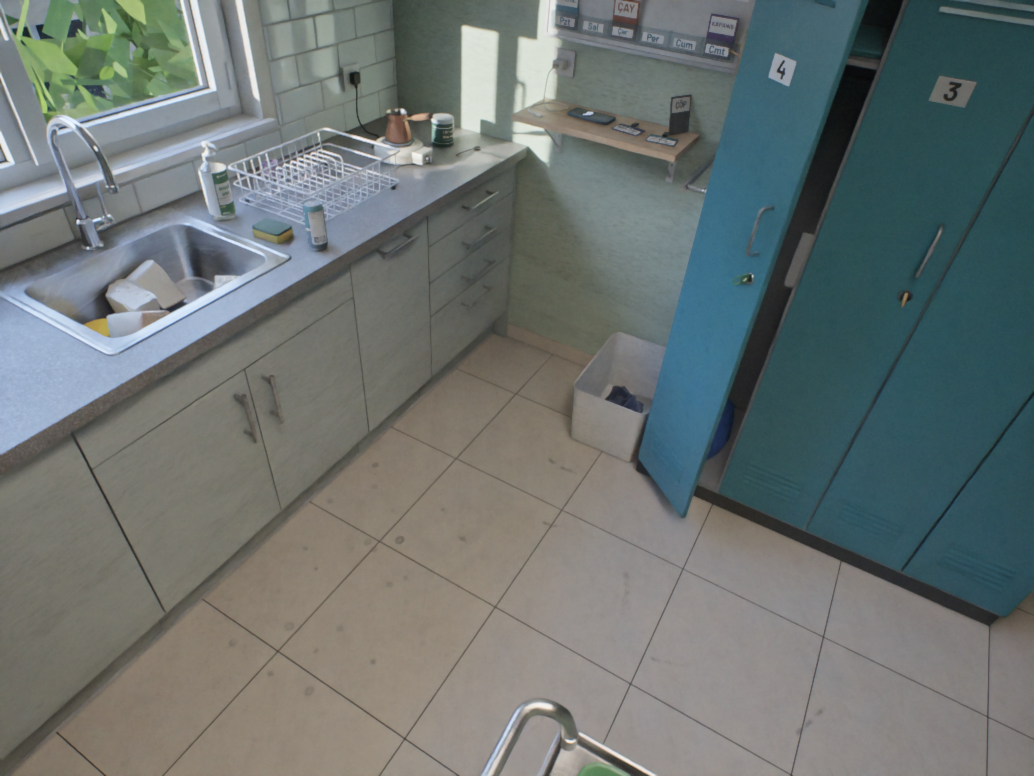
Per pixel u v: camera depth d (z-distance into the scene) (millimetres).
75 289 1708
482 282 2694
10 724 1475
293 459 2024
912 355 1709
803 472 2075
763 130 1520
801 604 2097
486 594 2058
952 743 1793
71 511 1411
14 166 1677
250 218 1940
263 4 2015
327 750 1687
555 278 2793
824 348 1820
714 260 1777
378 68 2545
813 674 1921
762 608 2078
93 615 1567
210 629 1917
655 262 2512
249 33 2016
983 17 1288
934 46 1352
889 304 1670
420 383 2551
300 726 1728
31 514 1333
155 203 1946
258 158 2209
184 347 1462
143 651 1851
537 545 2212
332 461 2216
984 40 1308
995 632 2061
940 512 1908
